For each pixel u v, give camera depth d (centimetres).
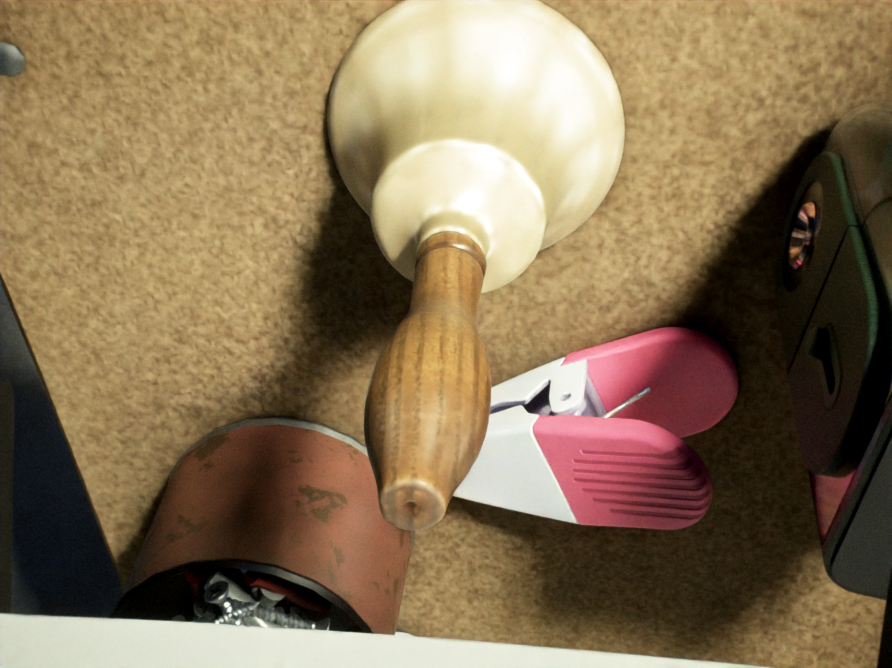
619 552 48.1
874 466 29.4
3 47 39.8
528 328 43.4
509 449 42.2
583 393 41.6
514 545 48.3
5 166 42.0
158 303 44.2
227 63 39.5
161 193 42.0
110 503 49.0
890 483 29.4
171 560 41.5
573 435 40.3
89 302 44.4
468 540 48.4
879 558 30.6
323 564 41.6
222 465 44.7
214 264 43.2
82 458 48.0
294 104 40.0
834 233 34.1
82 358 45.7
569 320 43.1
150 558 42.6
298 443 45.2
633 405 43.7
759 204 40.3
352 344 44.4
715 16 37.4
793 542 47.0
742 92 38.5
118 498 48.9
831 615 48.6
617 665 7.8
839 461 30.7
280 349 44.7
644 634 50.0
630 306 42.6
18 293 44.5
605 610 49.6
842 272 32.8
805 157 39.4
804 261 36.4
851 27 37.2
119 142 41.2
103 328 44.9
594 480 41.2
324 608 43.6
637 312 42.7
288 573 40.6
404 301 43.3
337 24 38.5
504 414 42.5
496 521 47.8
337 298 43.4
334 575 41.6
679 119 39.1
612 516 41.8
